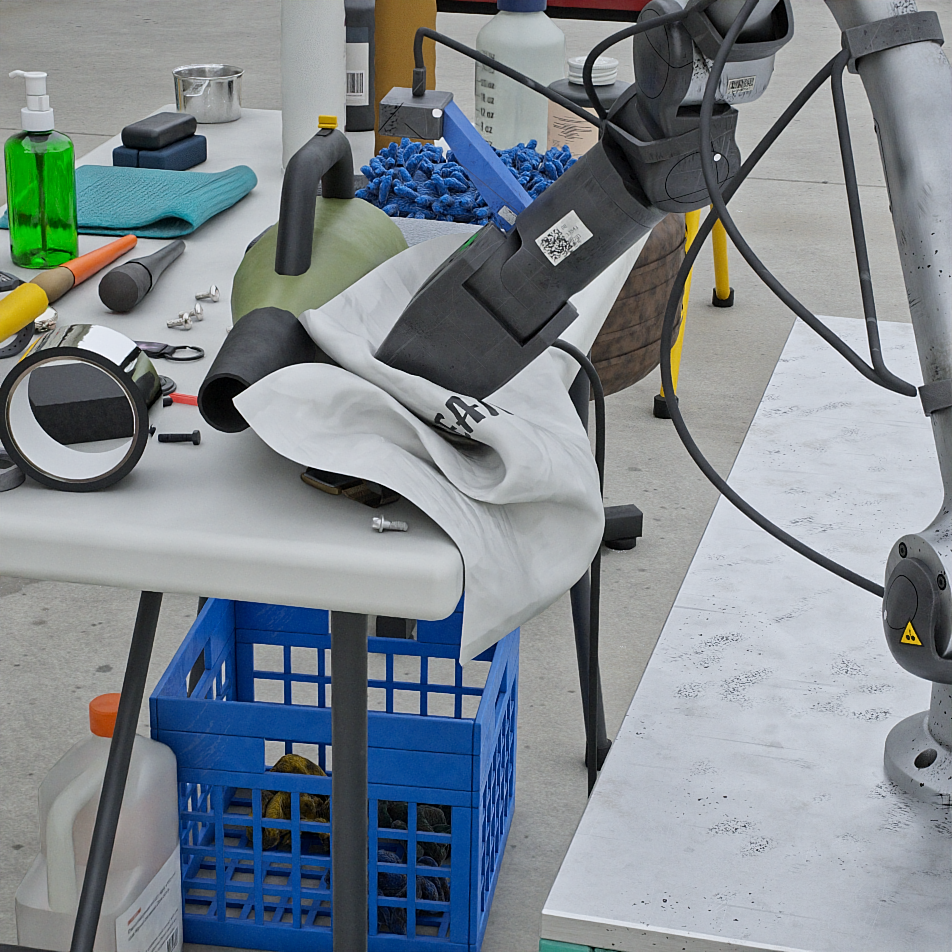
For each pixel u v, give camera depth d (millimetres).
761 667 1268
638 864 1069
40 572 1443
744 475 1544
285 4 2213
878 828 1104
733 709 1219
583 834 1094
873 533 1452
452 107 1480
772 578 1383
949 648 1087
